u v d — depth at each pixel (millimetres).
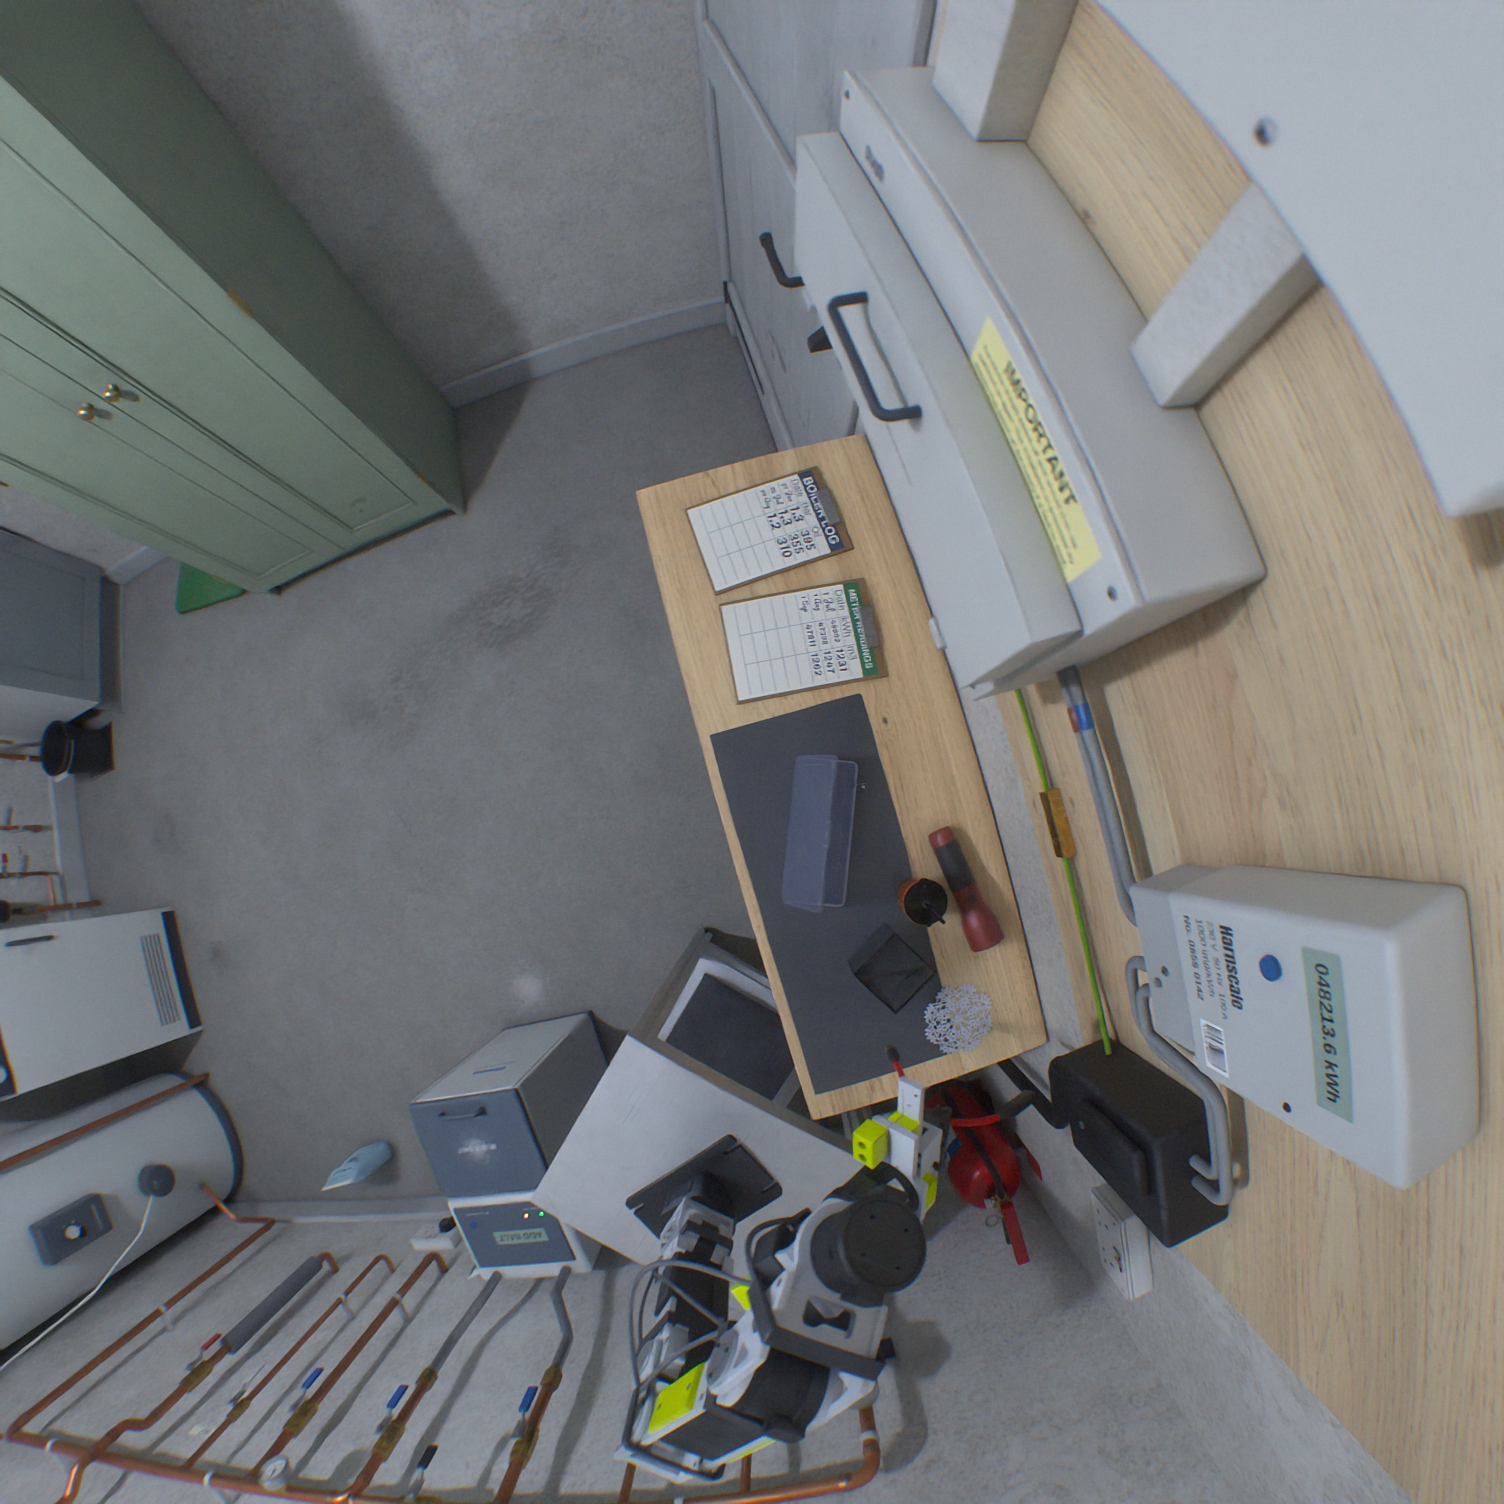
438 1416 726
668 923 1677
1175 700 368
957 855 813
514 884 1685
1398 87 71
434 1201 1559
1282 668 266
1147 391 263
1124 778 460
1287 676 263
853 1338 294
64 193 427
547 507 1776
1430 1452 162
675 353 1821
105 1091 1480
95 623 1584
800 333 1064
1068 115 238
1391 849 215
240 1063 1627
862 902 843
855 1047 826
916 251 320
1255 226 160
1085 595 292
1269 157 111
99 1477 479
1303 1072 228
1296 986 230
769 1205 795
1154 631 371
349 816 1700
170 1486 496
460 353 1595
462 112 876
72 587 1490
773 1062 1403
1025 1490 472
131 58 439
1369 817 226
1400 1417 185
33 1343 718
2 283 473
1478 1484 132
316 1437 649
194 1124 1454
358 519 1551
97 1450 472
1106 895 536
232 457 1084
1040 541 306
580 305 1584
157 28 470
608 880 1686
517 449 1794
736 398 1805
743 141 851
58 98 350
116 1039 1265
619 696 1727
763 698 862
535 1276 1061
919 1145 424
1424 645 178
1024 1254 880
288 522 1404
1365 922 191
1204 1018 314
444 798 1704
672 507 890
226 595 1735
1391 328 104
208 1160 1436
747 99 738
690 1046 1406
